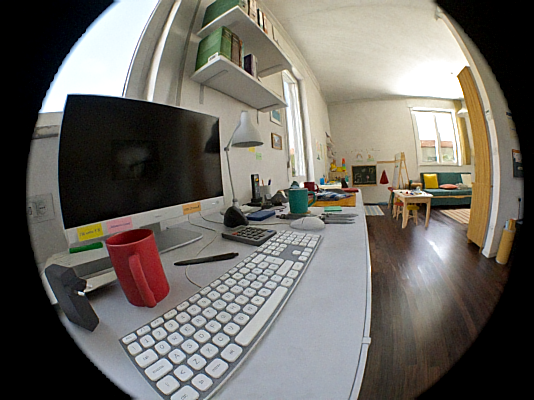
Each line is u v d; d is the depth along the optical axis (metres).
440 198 2.693
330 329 0.134
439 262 1.042
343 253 0.307
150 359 0.070
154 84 0.482
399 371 0.316
